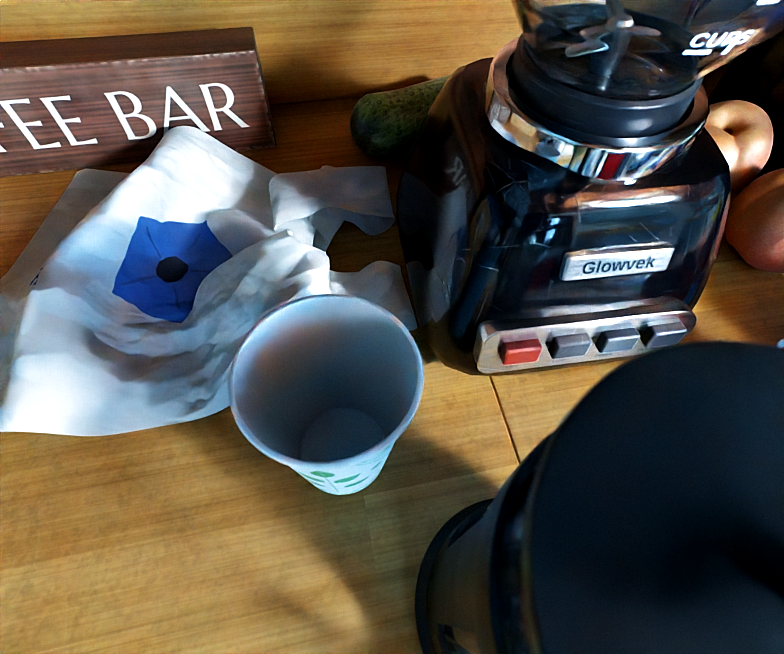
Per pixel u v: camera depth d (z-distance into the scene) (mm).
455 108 257
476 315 256
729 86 418
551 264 232
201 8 379
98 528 252
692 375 95
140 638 227
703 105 224
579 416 90
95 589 237
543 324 252
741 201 345
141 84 355
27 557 244
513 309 250
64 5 361
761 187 333
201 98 374
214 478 269
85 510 257
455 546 178
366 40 426
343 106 465
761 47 385
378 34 424
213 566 245
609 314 257
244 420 177
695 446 87
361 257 361
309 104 465
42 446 275
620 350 268
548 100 211
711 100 439
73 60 335
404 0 404
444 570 188
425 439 286
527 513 83
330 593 240
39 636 227
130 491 263
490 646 103
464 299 254
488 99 235
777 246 325
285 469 273
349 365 249
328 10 399
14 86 338
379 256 362
